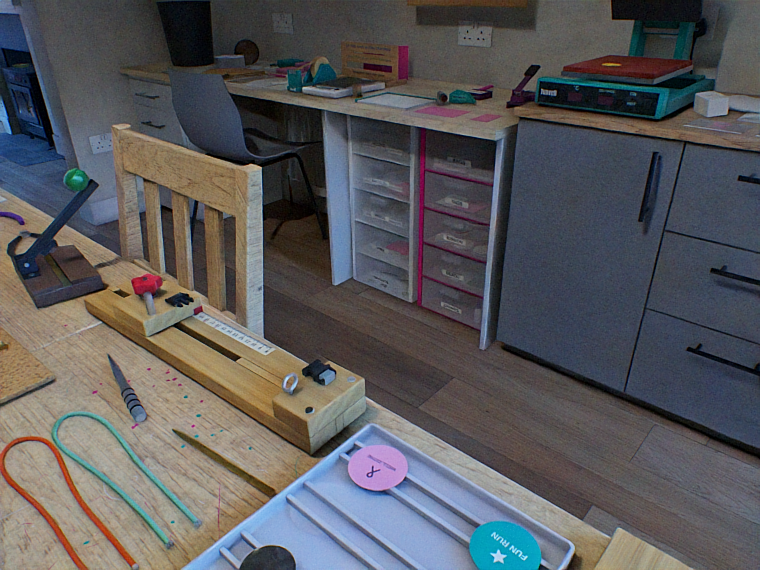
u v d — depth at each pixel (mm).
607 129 1362
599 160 1411
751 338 1328
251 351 579
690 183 1292
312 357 1887
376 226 2167
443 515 421
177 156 879
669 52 1713
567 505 1345
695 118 1356
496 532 399
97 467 471
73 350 622
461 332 2008
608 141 1379
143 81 2721
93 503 439
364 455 465
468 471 462
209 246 888
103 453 485
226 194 810
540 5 1914
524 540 393
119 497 444
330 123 2027
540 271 1645
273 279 2381
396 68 2150
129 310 616
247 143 2583
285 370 550
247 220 782
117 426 515
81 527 420
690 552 1232
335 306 2178
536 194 1562
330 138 2049
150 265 1069
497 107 1798
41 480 460
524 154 1541
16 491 450
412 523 415
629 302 1497
